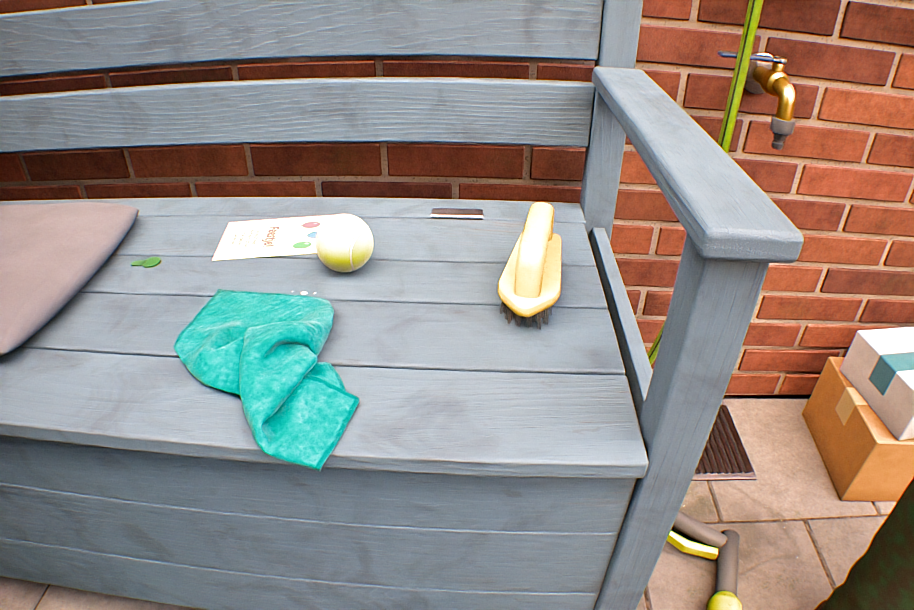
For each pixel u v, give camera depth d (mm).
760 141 835
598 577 570
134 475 510
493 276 660
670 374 409
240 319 581
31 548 615
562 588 585
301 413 460
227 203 824
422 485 491
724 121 739
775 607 757
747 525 879
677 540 827
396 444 452
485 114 743
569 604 605
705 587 791
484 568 565
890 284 966
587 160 778
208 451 451
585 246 722
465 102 735
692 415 423
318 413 463
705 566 821
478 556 552
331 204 818
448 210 796
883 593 581
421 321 588
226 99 739
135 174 904
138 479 513
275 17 678
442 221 774
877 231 908
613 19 657
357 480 492
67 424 453
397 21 679
